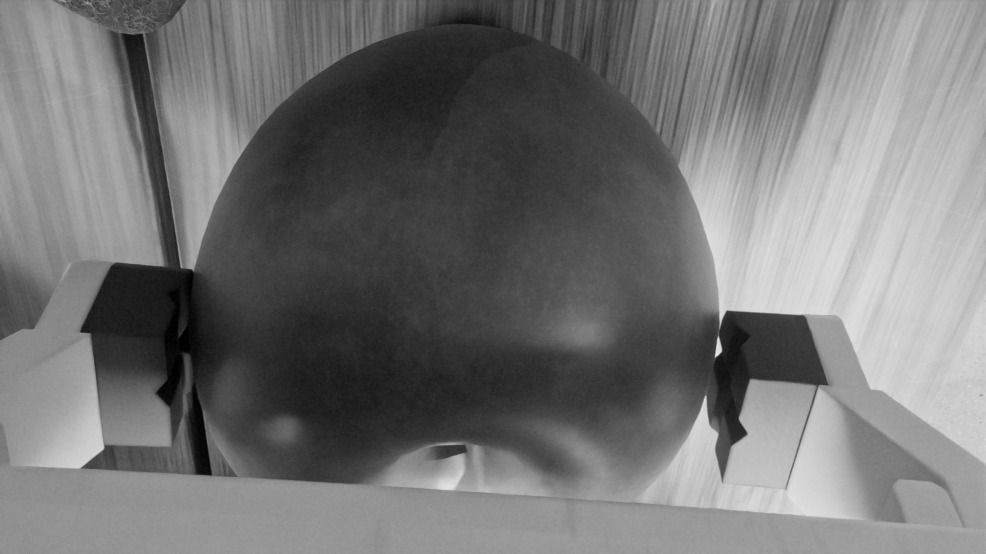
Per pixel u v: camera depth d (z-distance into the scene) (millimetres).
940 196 181
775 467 157
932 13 162
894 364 204
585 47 175
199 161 204
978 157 175
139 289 152
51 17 190
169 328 148
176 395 155
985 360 1333
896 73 169
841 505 150
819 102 174
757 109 177
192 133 200
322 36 183
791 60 171
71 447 149
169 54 190
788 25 167
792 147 180
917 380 206
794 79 172
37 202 217
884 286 194
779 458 156
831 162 180
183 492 113
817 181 183
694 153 184
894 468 141
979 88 168
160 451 260
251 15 183
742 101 176
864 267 192
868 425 143
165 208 218
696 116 179
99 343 146
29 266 229
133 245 220
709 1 167
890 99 172
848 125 176
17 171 213
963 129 173
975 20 162
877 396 148
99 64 194
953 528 120
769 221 189
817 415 150
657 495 239
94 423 151
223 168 204
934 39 165
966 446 1424
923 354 202
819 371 151
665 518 116
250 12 182
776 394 150
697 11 168
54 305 148
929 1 161
